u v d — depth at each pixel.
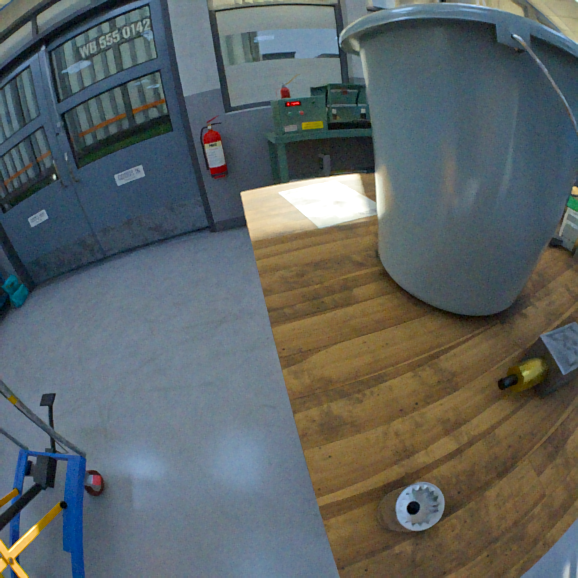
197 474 0.841
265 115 1.830
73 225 2.052
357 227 0.401
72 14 0.713
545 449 0.112
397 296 0.274
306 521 0.679
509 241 0.156
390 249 0.264
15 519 0.366
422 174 0.174
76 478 0.607
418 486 0.100
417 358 0.211
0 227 1.662
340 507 0.131
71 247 2.181
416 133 0.156
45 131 1.380
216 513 0.716
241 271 1.850
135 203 2.142
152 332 1.481
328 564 0.540
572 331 0.145
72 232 2.092
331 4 1.271
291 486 0.790
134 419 1.035
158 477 0.822
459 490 0.119
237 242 2.186
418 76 0.123
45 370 1.278
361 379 0.206
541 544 0.056
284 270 0.334
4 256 1.795
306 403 0.196
